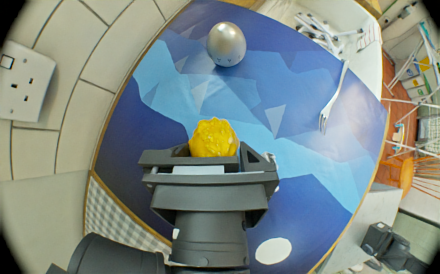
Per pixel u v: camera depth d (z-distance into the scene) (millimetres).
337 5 304
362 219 245
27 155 67
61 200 158
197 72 215
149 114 220
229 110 209
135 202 218
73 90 132
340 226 184
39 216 87
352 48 398
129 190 220
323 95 197
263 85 206
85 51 116
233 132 166
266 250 196
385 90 961
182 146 146
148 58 225
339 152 192
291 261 190
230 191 88
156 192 87
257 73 207
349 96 192
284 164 200
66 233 169
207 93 213
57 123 120
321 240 187
